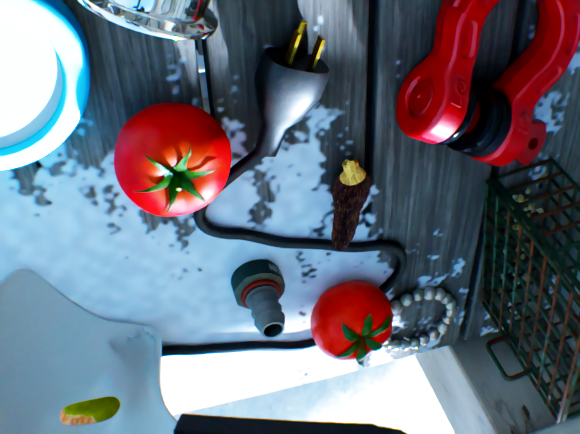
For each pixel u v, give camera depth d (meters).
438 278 0.496
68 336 0.407
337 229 0.408
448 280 0.502
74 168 0.351
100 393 0.403
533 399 0.538
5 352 0.370
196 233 0.403
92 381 0.406
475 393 0.547
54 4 0.279
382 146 0.402
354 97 0.374
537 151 0.402
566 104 0.424
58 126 0.310
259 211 0.407
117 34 0.312
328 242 0.433
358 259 0.458
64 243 0.379
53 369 0.398
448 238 0.472
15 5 0.268
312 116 0.374
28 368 0.385
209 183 0.327
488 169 0.440
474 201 0.456
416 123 0.355
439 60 0.347
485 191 0.448
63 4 0.290
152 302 0.428
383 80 0.373
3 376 0.367
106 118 0.338
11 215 0.357
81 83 0.300
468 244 0.482
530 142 0.405
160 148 0.309
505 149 0.370
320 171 0.400
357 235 0.443
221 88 0.347
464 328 0.555
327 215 0.425
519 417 0.525
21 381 0.379
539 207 0.480
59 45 0.286
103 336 0.419
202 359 0.478
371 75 0.379
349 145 0.395
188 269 0.419
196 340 0.463
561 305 0.584
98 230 0.381
